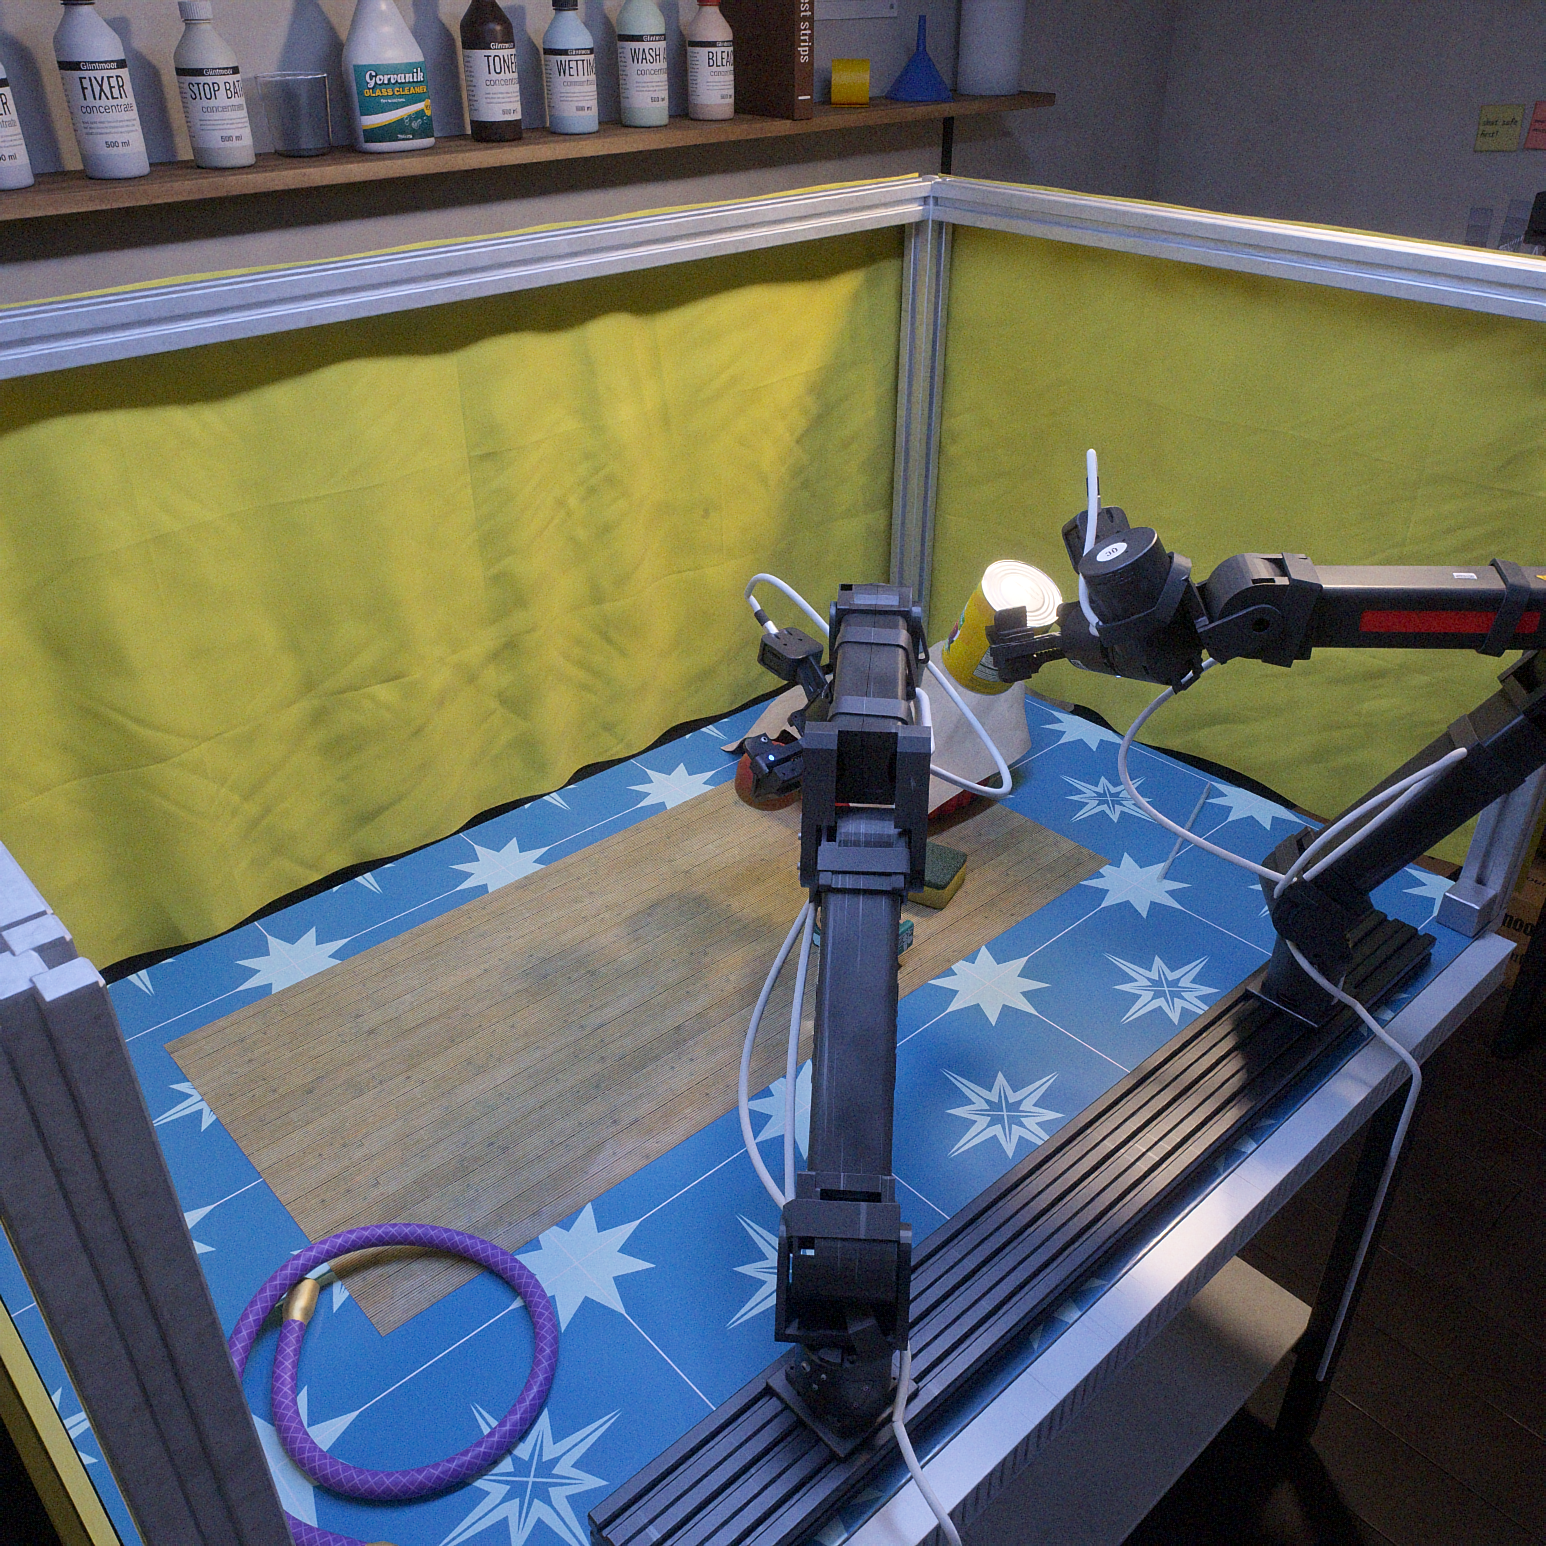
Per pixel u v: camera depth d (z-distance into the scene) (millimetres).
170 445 1121
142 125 1607
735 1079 1144
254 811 1308
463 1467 838
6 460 1041
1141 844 1444
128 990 1244
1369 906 1098
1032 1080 1143
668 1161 1068
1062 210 1402
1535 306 1107
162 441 1114
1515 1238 2106
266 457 1183
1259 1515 1735
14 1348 532
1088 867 1407
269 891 1354
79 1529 431
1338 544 1368
